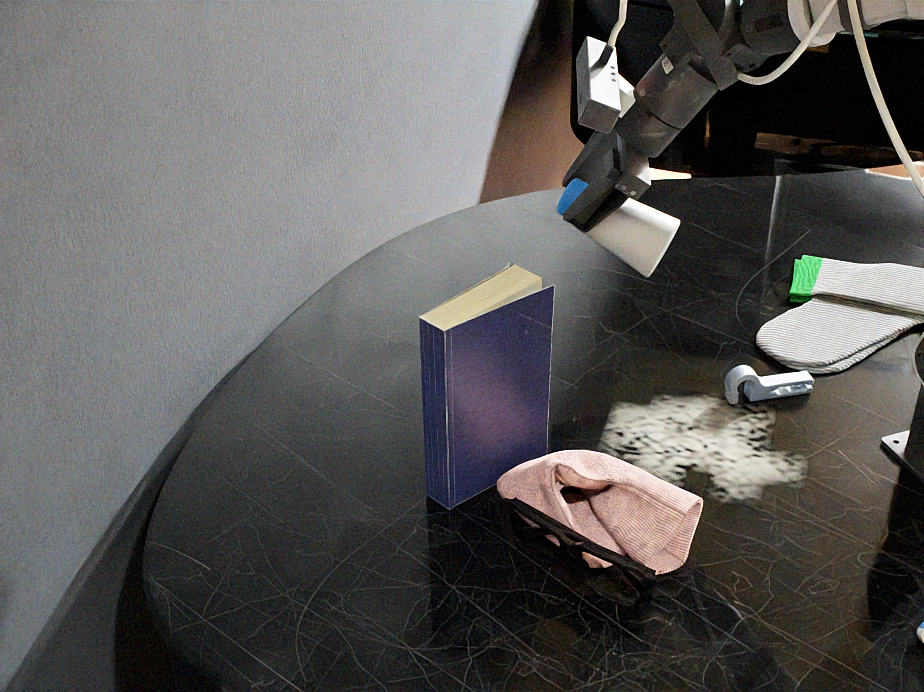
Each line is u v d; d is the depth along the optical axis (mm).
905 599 962
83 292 998
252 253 1295
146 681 1204
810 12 1001
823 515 1044
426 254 1419
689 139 2291
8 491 938
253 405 1182
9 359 916
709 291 1345
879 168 1592
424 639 934
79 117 956
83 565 1060
